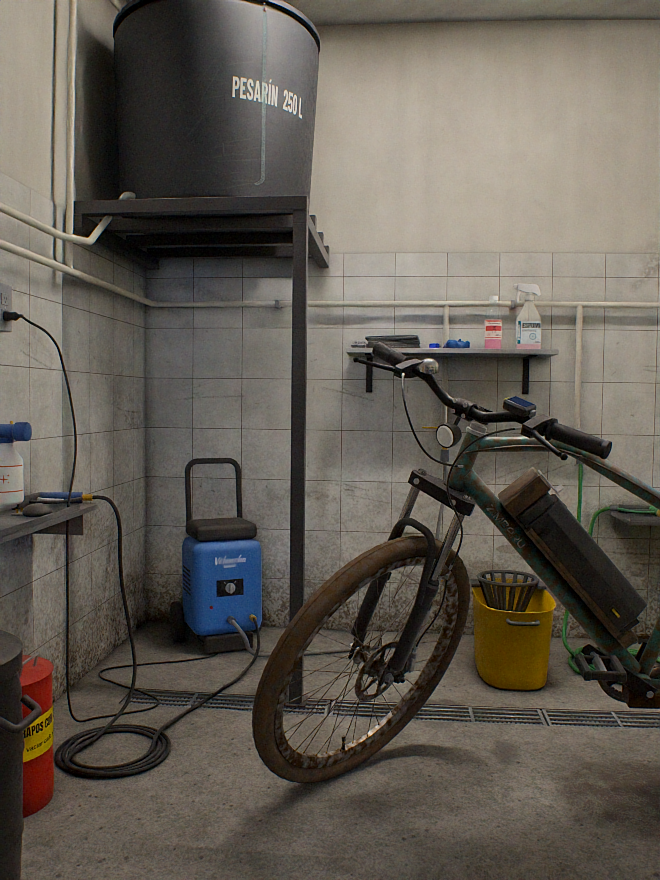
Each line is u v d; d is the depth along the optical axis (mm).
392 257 2788
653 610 2760
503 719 2069
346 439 2842
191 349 2884
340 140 2791
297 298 2090
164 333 2891
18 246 1894
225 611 2578
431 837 1492
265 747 1492
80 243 2091
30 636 1994
